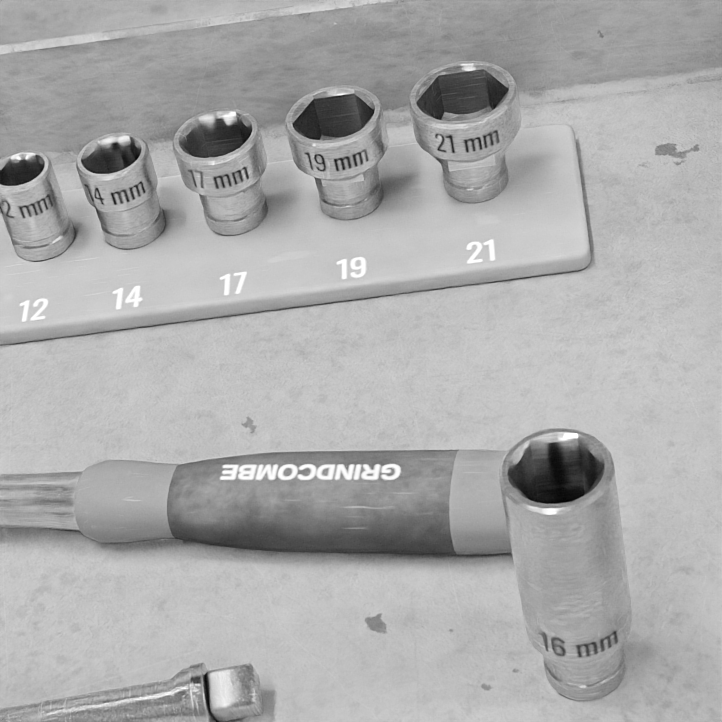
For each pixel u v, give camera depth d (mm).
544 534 393
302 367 523
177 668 458
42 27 2223
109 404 525
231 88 588
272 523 466
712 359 500
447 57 579
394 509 459
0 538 496
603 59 579
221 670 440
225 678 439
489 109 550
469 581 462
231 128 553
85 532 482
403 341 523
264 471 470
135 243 558
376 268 537
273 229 556
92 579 482
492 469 460
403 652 451
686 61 580
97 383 531
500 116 526
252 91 588
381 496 460
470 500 455
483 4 567
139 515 475
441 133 527
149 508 475
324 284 535
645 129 570
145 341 540
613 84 585
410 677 445
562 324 518
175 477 478
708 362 500
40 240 557
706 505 467
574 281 529
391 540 462
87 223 571
